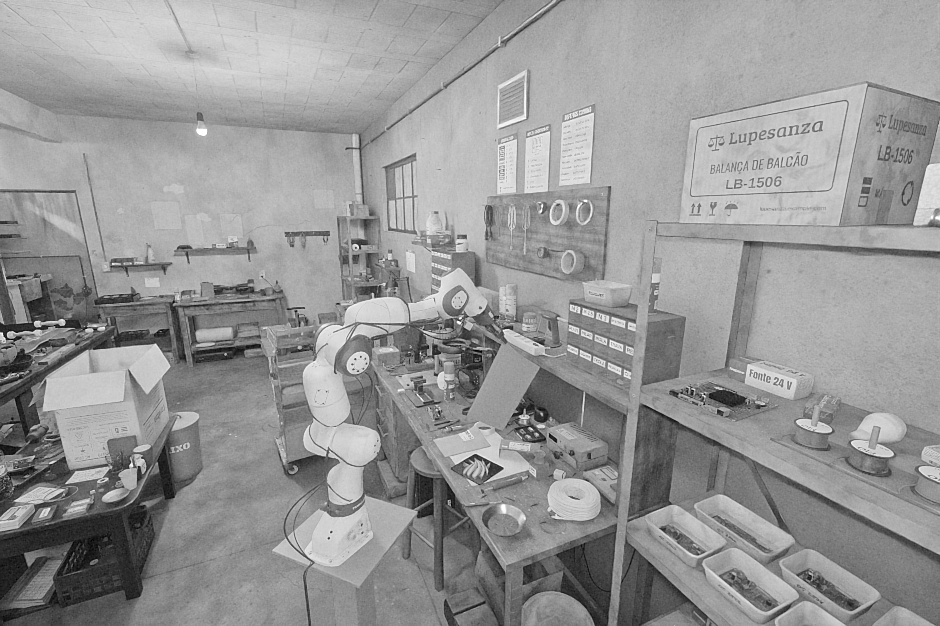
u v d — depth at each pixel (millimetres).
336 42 2732
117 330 5210
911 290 889
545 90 1962
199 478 2993
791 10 1037
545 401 2224
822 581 1003
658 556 1087
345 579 1234
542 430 1936
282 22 2445
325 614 1971
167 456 2728
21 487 2011
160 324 5439
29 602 1968
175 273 5387
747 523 1189
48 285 7001
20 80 3476
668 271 1440
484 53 2386
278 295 5467
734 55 1171
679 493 1490
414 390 2325
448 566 2237
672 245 1416
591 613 1972
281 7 2268
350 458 1288
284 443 3055
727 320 1266
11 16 2359
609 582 1891
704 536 1132
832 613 914
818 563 1036
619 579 1212
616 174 1612
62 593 2000
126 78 3435
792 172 756
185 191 5246
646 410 1310
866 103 666
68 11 2304
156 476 3017
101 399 2064
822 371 1053
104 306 4853
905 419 919
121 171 4955
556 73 1877
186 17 2378
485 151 2558
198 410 4034
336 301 6280
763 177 799
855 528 1022
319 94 3912
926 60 836
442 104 3094
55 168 4718
